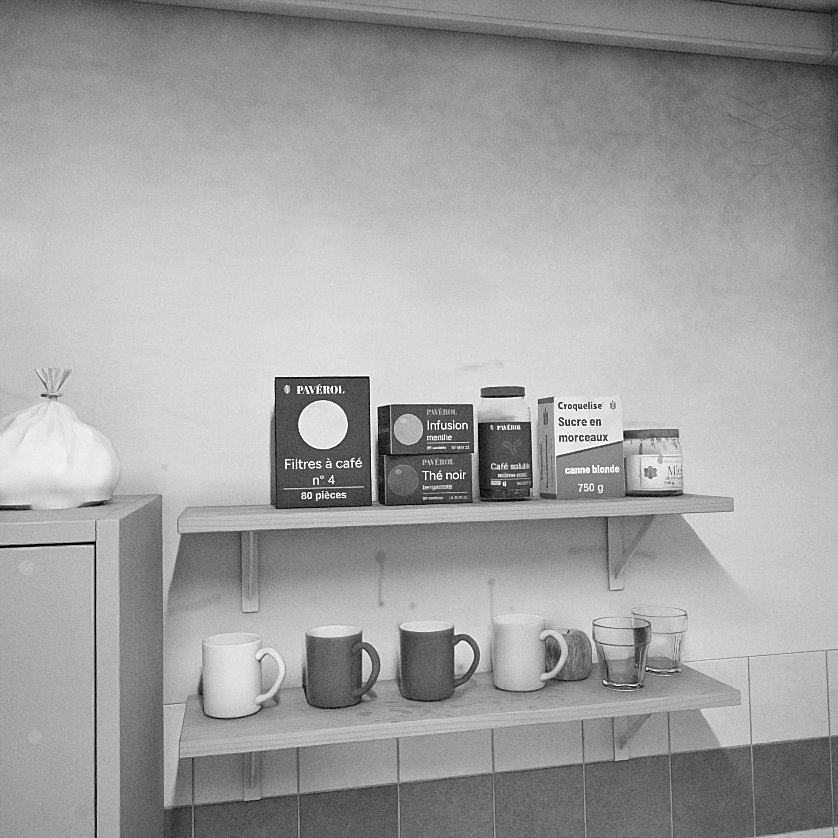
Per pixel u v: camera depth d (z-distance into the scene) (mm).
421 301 1305
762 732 1394
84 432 953
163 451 1211
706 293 1414
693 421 1397
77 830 727
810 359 1451
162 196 1228
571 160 1372
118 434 1199
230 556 1224
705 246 1418
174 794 1189
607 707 1124
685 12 1383
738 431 1414
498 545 1313
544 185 1360
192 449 1220
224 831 1201
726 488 1404
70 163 1203
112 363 1202
